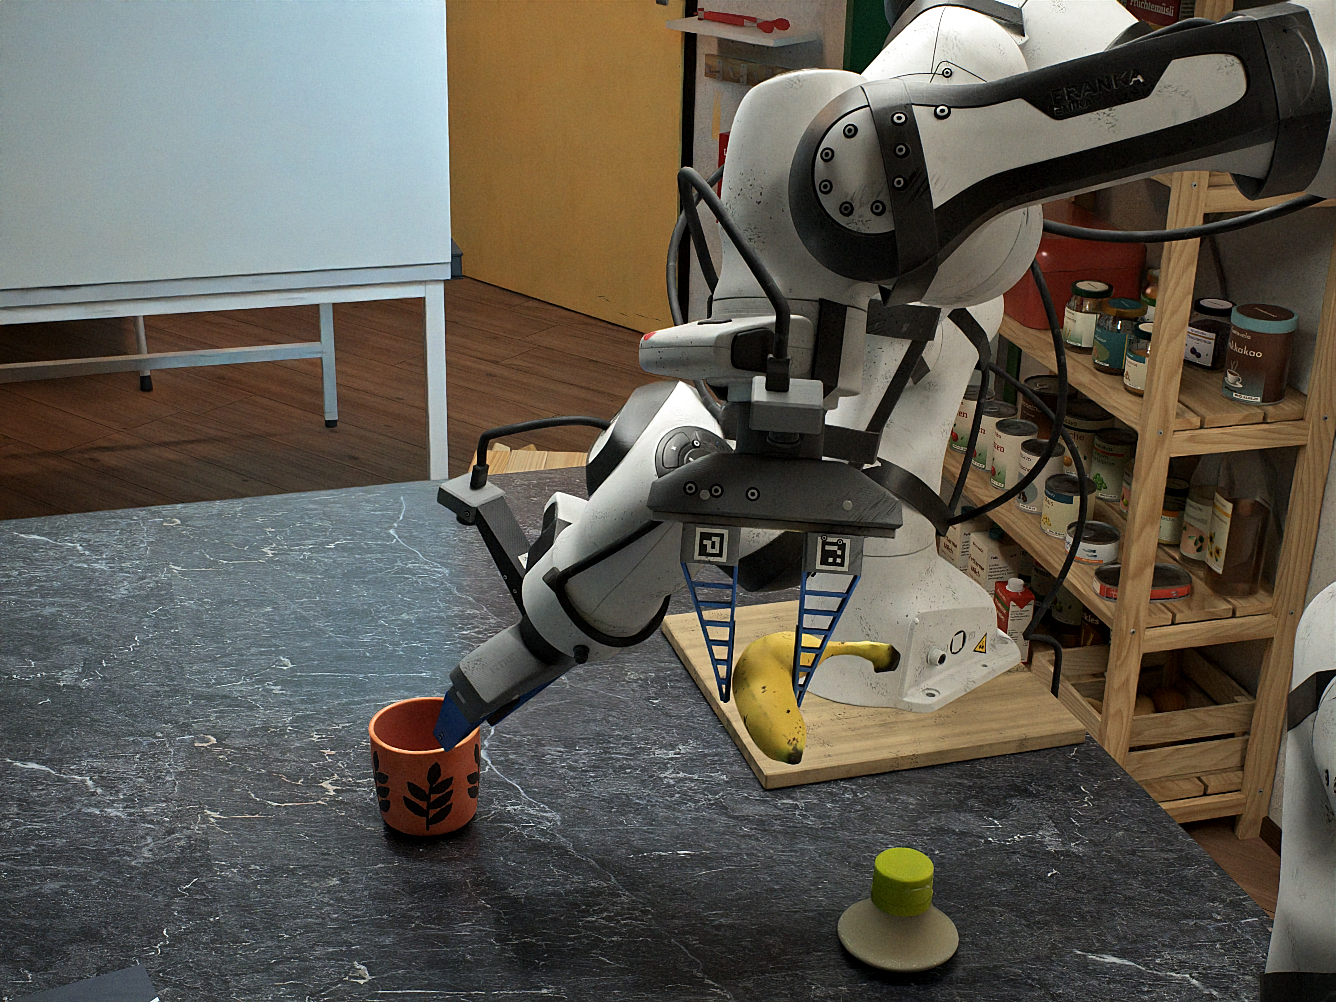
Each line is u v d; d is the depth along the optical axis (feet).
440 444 10.168
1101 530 9.900
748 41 14.996
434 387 10.030
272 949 4.429
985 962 4.451
